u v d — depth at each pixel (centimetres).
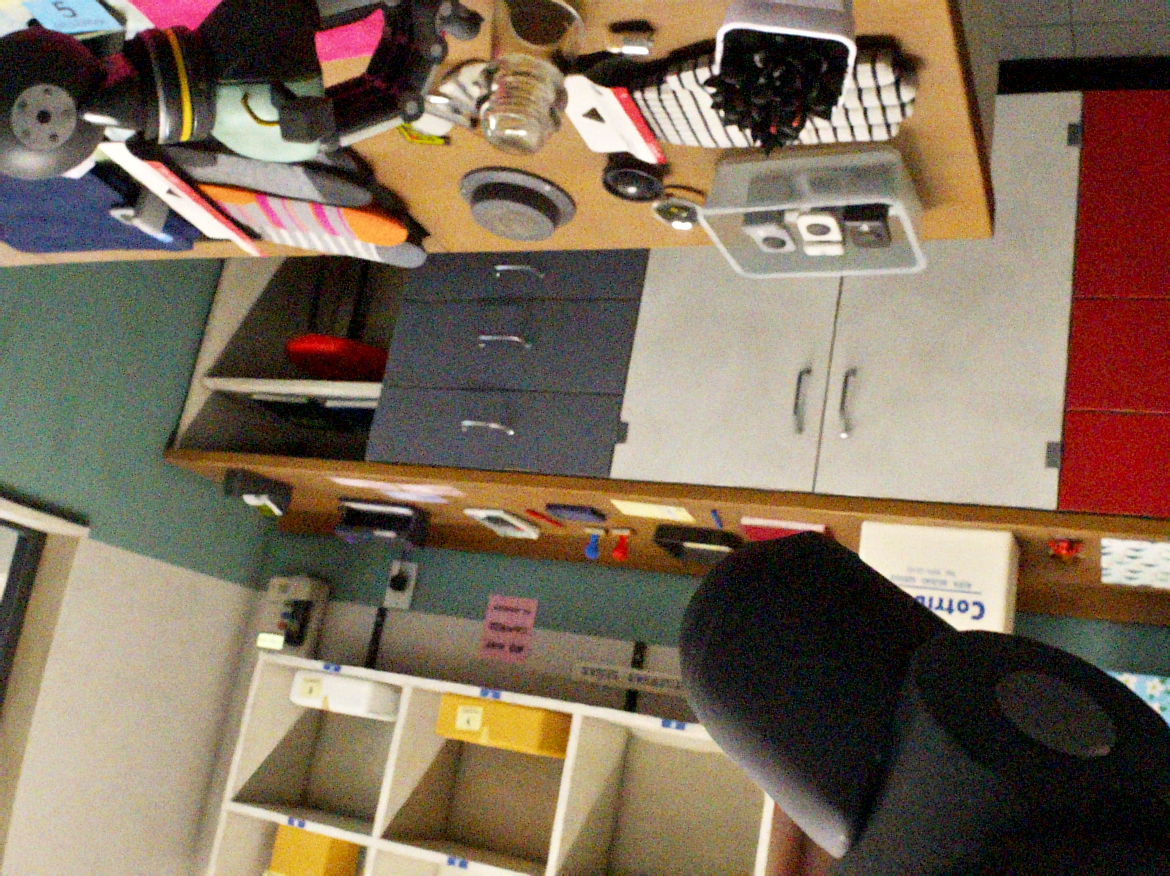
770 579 8.6
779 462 203.2
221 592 285.7
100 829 253.7
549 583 264.8
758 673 8.2
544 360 229.8
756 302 214.5
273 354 292.5
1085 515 180.0
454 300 244.8
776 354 209.7
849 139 77.2
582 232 103.3
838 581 8.4
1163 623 209.6
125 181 108.8
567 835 220.3
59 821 242.8
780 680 8.1
